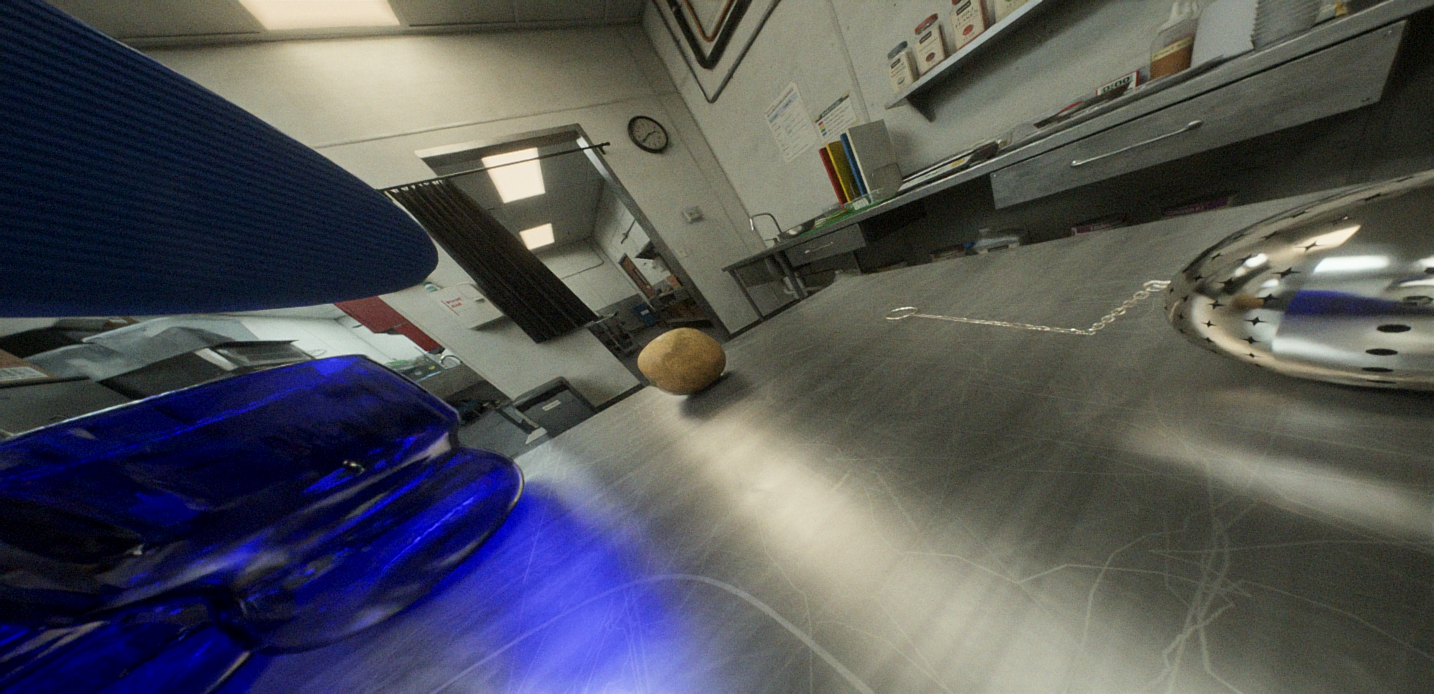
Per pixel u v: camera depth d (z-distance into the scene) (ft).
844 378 0.381
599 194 15.332
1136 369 0.224
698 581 0.206
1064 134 2.368
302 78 4.681
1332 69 1.610
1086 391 0.224
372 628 0.295
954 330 0.383
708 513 0.260
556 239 19.589
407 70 5.192
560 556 0.284
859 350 0.437
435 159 5.599
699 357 0.482
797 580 0.182
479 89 5.660
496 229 5.780
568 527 0.321
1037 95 3.667
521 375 6.635
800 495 0.239
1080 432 0.197
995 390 0.260
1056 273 0.416
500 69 5.761
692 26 6.007
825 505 0.222
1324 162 2.799
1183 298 0.176
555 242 20.056
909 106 4.569
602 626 0.204
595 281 22.895
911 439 0.247
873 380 0.350
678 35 6.348
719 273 8.598
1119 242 0.428
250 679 0.297
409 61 5.188
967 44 3.483
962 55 3.479
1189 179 3.351
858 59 4.594
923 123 4.596
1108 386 0.220
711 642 0.169
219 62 4.317
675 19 6.148
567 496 0.382
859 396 0.332
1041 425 0.213
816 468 0.259
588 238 22.258
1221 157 3.131
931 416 0.262
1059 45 3.324
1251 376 0.187
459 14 5.187
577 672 0.183
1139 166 2.248
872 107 4.898
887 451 0.246
